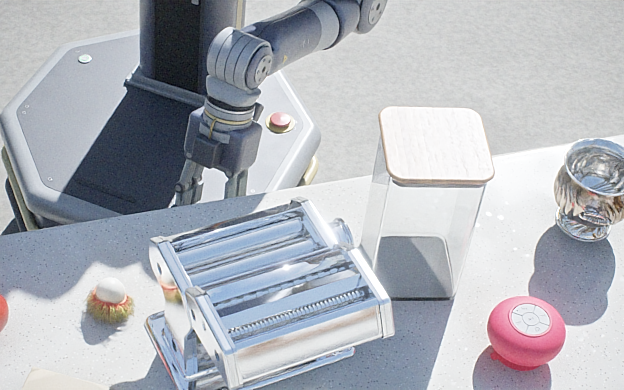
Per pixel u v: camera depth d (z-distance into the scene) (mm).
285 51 1516
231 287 1144
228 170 1523
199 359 1242
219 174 1835
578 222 1394
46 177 1796
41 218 1815
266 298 1125
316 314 1119
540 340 1250
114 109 1915
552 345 1252
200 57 1874
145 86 1951
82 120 1891
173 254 1184
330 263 1177
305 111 1959
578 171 1451
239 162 1513
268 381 1241
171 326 1226
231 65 1455
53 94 1928
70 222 1771
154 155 1851
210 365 1243
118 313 1263
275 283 1153
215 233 1220
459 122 1254
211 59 1465
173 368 1241
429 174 1195
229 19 1832
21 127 1867
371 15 1709
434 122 1250
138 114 1912
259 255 1213
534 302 1284
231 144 1505
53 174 1802
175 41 1872
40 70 1972
